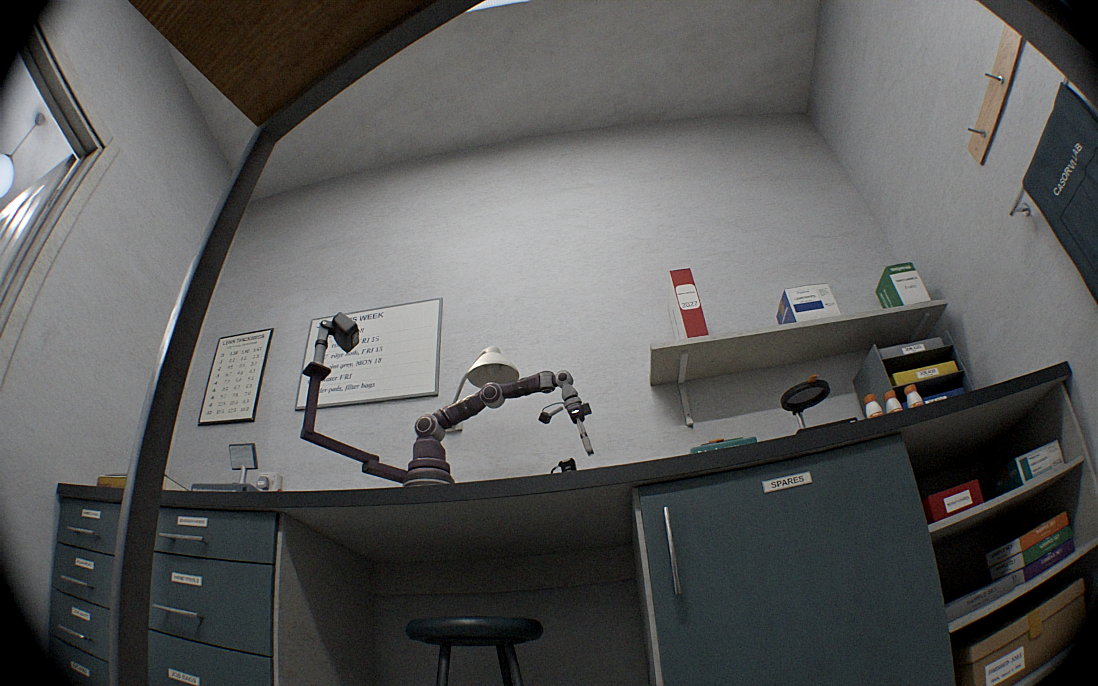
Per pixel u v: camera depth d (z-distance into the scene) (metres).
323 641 1.118
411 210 2.460
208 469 1.806
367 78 2.276
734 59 2.329
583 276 2.100
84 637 0.848
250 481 1.762
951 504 0.953
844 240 2.050
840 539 0.917
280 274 2.356
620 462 1.666
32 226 1.244
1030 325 1.155
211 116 2.253
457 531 1.245
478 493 1.059
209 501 1.098
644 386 1.804
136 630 0.214
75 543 1.059
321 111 2.379
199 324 0.353
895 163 1.824
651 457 1.661
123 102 1.601
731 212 2.204
